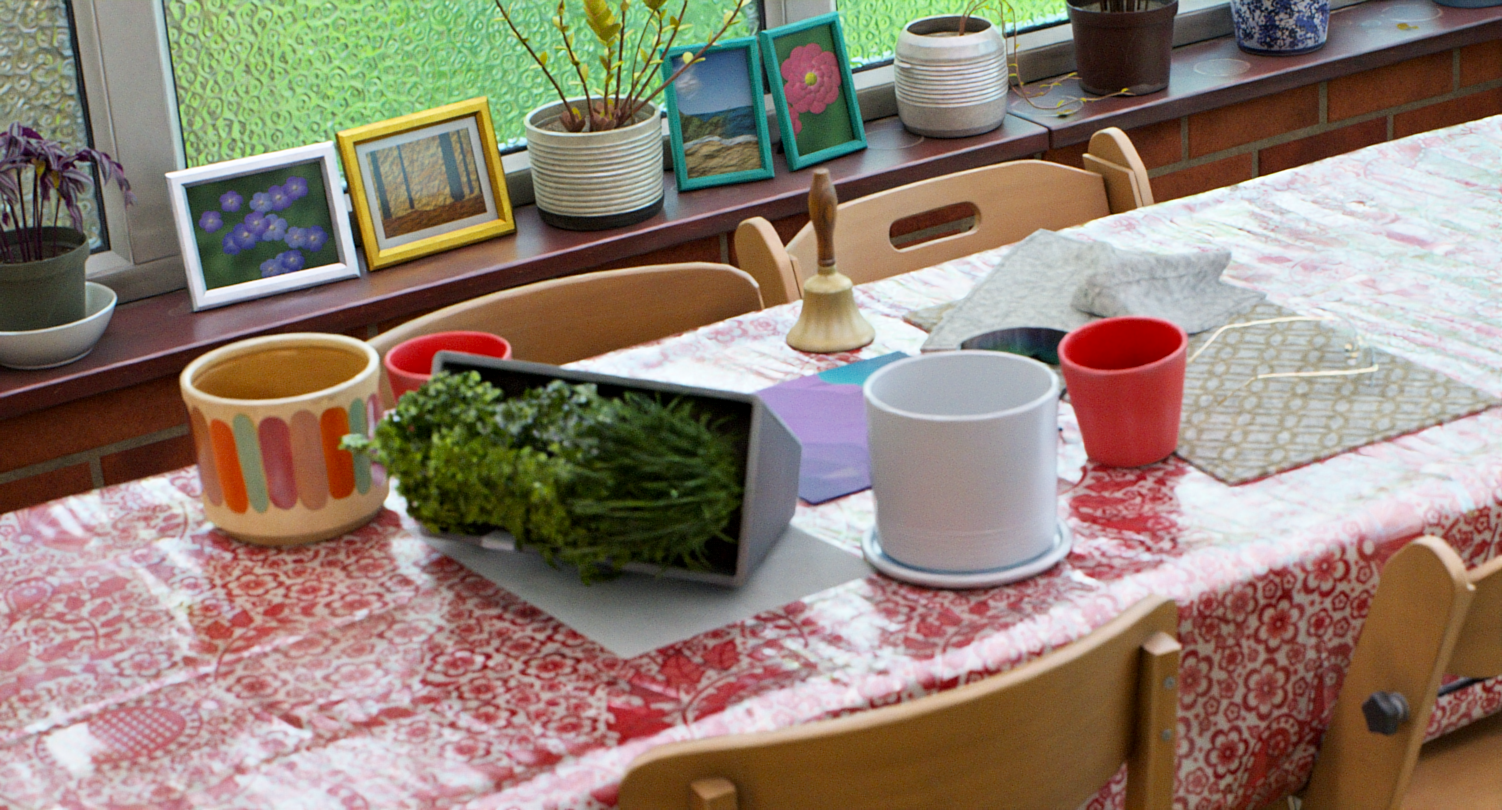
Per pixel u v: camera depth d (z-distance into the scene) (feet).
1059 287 10.752
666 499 8.700
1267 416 9.753
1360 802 9.161
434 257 12.878
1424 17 15.050
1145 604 8.425
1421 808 9.313
